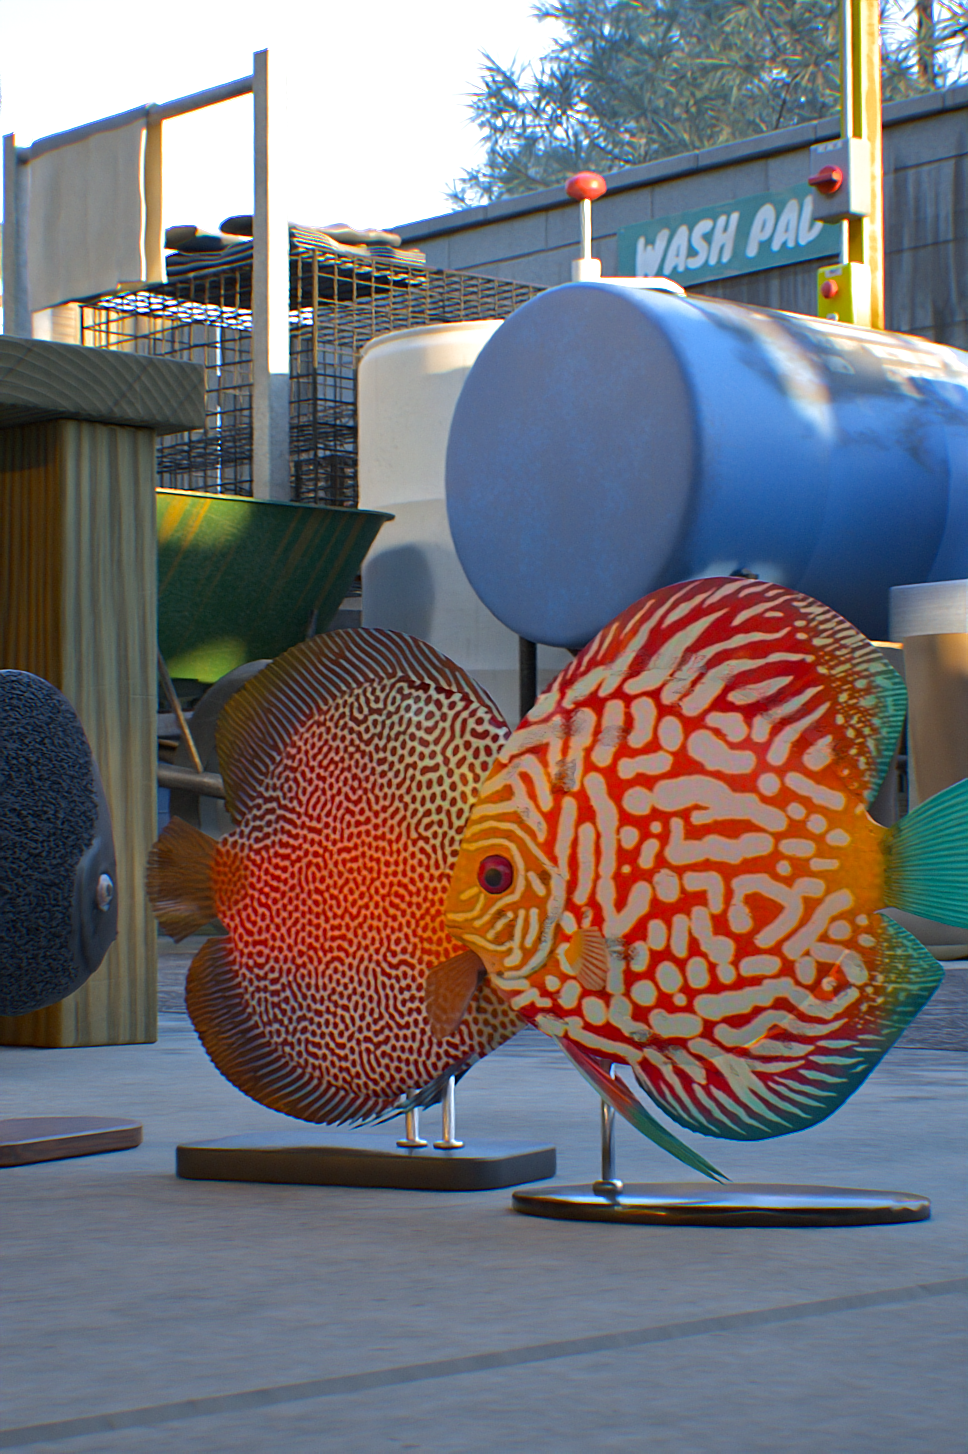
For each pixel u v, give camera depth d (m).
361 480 4.344
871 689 0.835
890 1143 1.052
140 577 1.722
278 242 4.502
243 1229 0.809
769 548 3.724
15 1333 0.627
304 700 0.968
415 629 4.200
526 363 3.821
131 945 1.706
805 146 7.552
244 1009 0.971
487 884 0.852
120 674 1.709
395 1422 0.522
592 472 3.726
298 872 0.957
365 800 0.944
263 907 0.965
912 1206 0.814
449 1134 0.936
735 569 3.706
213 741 3.895
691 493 3.608
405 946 0.933
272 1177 0.929
